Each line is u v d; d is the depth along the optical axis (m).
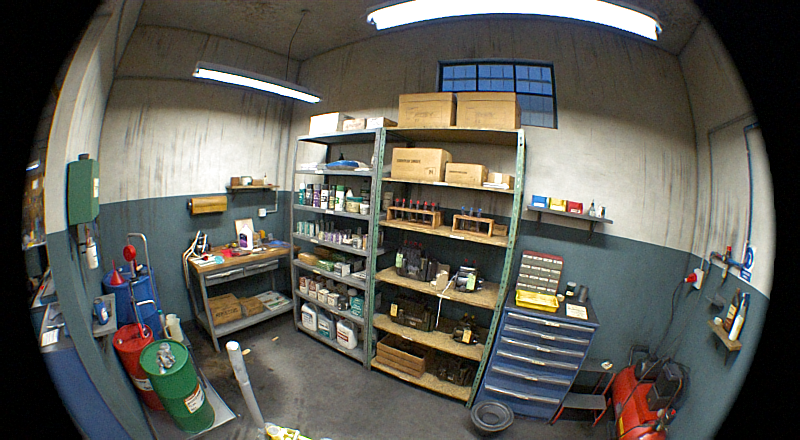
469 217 1.594
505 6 0.621
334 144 2.538
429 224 1.908
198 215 2.066
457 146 1.942
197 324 2.104
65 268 0.294
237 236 2.480
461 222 1.667
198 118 1.819
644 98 1.072
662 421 0.481
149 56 1.031
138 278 1.217
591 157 1.435
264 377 1.737
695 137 0.822
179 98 1.551
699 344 0.590
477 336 1.711
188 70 1.512
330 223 2.459
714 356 0.363
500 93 1.358
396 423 1.492
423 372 1.948
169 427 0.802
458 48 1.786
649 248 1.245
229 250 2.233
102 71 0.399
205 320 2.009
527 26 1.445
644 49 0.908
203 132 1.919
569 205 1.535
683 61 0.613
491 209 1.878
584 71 1.312
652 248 1.229
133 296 0.979
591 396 1.289
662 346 1.107
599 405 1.162
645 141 1.158
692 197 0.950
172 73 1.365
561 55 1.376
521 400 1.442
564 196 1.586
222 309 2.043
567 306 1.416
